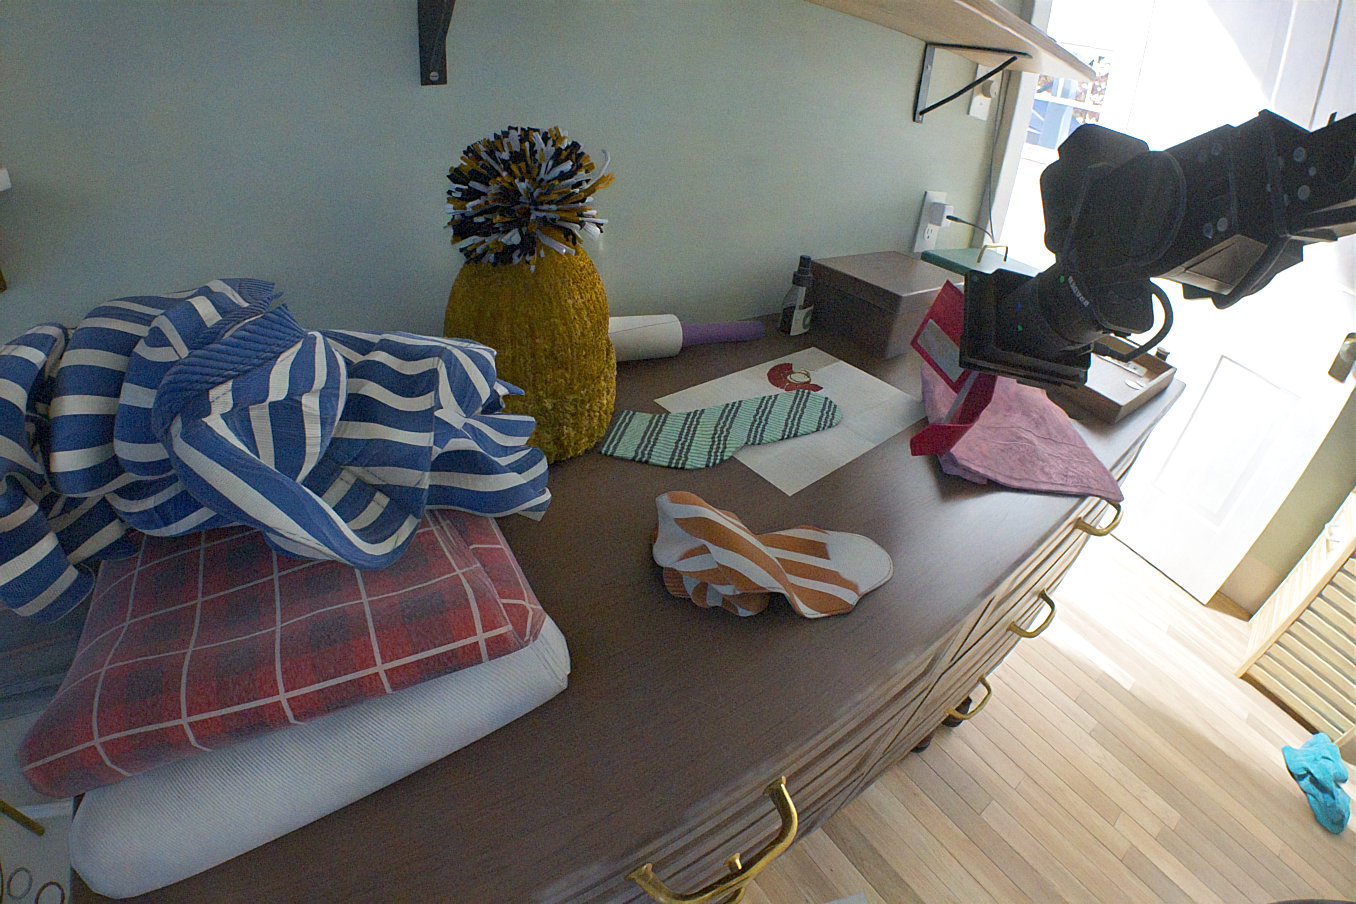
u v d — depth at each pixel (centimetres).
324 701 19.8
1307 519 115.1
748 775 25.0
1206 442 131.9
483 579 26.3
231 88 33.1
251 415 19.7
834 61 63.1
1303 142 12.0
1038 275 30.9
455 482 29.9
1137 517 157.3
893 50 66.8
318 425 22.0
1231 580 139.4
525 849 21.2
